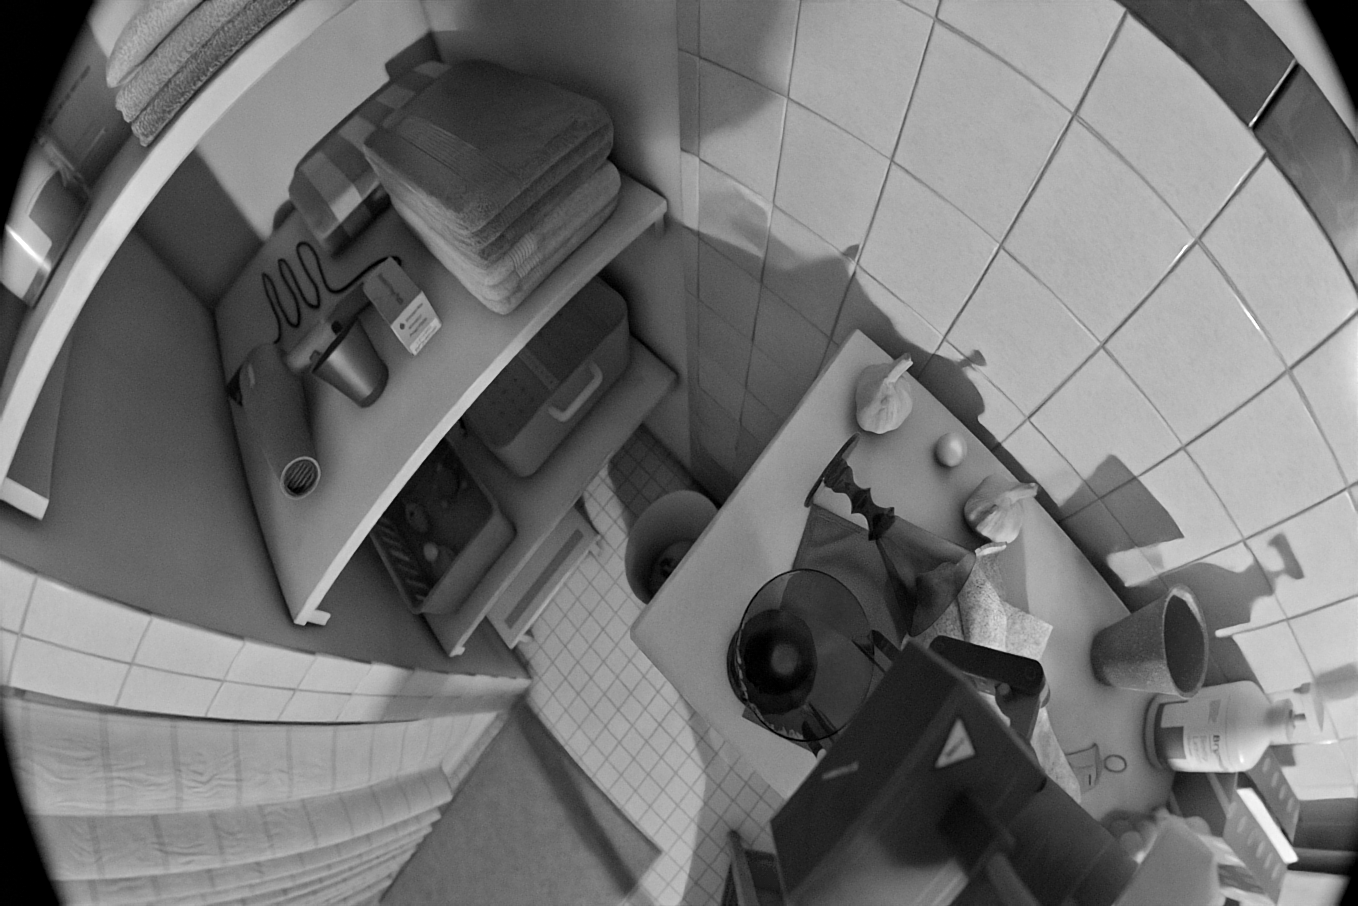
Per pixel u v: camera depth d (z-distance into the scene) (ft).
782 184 1.338
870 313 1.440
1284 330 0.399
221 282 1.764
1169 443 0.792
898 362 1.132
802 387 2.040
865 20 0.781
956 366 1.292
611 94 1.581
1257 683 0.743
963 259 1.039
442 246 1.521
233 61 0.388
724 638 1.119
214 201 1.480
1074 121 0.596
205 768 0.890
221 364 1.647
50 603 0.304
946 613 1.026
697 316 2.308
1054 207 0.750
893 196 1.079
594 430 2.840
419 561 2.532
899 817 0.286
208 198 1.435
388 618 2.049
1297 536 0.506
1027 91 0.634
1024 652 1.030
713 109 1.300
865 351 1.395
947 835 0.269
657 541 3.725
